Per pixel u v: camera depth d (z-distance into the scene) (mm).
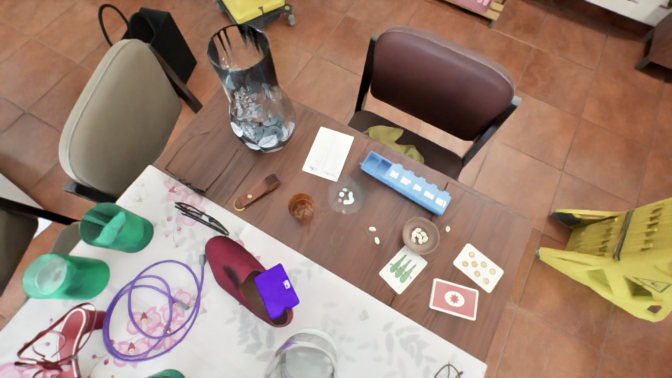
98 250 669
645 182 1589
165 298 640
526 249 1452
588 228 1381
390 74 946
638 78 1827
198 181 734
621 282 1226
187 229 692
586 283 1366
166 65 962
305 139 781
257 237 689
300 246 685
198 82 1747
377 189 737
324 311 638
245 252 656
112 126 753
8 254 855
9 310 1311
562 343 1313
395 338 622
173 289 647
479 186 1561
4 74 1737
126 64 768
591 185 1578
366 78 1040
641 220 1129
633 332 1335
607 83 1809
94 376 588
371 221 709
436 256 684
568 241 1461
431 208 706
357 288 655
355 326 628
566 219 1456
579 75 1825
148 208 705
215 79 1757
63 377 567
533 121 1705
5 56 1781
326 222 706
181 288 648
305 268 667
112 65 741
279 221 704
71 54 1797
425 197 704
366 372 600
